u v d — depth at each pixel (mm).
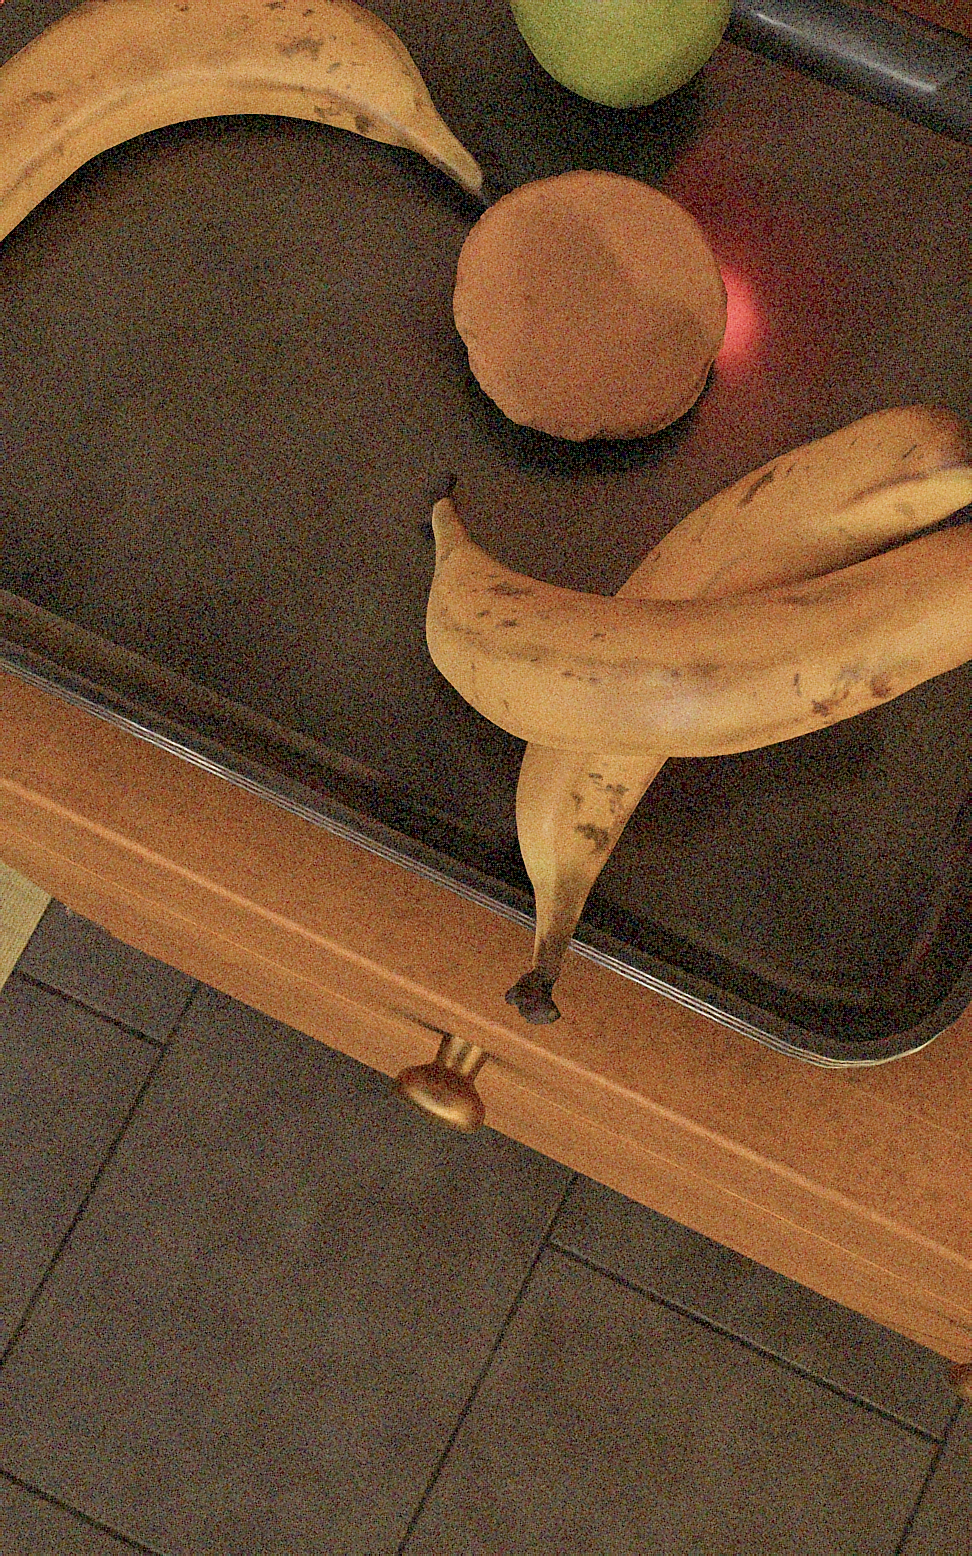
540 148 492
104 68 464
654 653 380
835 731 458
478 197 481
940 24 518
